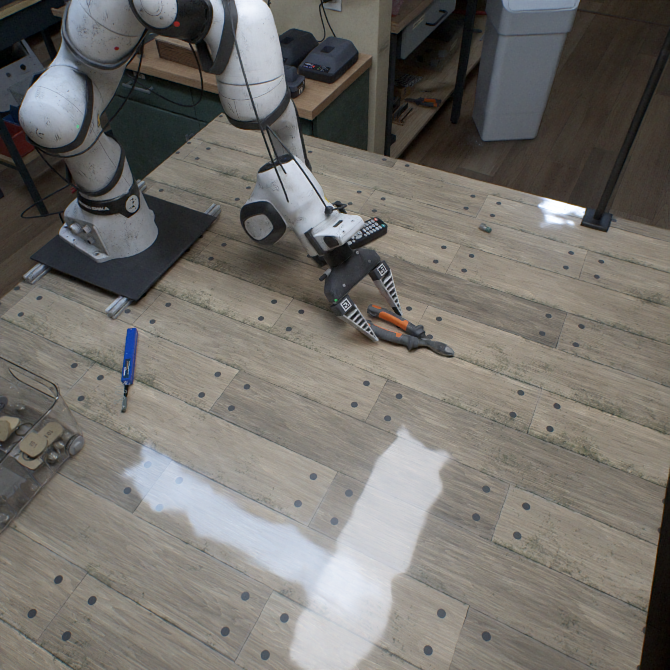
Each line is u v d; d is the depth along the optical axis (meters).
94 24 0.900
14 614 0.826
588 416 1.017
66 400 1.060
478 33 3.556
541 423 1.010
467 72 3.242
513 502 0.918
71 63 1.020
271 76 0.904
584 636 0.793
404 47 2.190
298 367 1.098
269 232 1.059
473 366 1.092
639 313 1.169
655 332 1.136
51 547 0.886
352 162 1.529
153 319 1.184
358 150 1.564
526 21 2.645
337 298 1.064
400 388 1.063
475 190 1.441
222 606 0.827
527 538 0.881
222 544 0.884
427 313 1.180
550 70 2.843
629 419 1.011
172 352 1.127
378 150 2.280
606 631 0.797
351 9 1.896
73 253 1.279
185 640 0.800
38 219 2.790
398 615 0.815
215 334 1.155
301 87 1.774
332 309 1.083
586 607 0.817
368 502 0.923
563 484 0.936
